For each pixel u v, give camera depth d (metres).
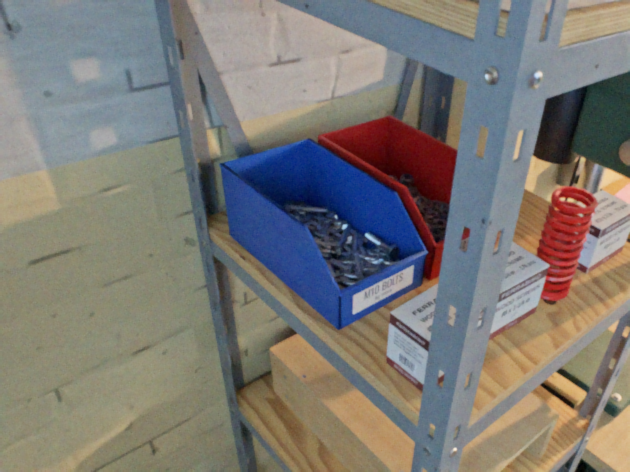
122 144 0.689
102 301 0.777
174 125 0.722
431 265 0.728
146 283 0.811
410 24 0.375
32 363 0.751
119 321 0.812
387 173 0.933
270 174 0.771
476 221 0.399
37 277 0.698
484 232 0.397
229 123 0.769
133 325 0.832
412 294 0.719
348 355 0.632
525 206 0.917
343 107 0.901
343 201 0.785
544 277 0.676
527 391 0.664
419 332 0.557
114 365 0.844
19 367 0.741
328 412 0.909
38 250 0.682
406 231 0.708
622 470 1.171
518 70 0.326
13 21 0.555
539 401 0.952
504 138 0.352
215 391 1.028
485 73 0.341
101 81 0.637
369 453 0.857
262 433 0.987
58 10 0.576
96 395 0.849
